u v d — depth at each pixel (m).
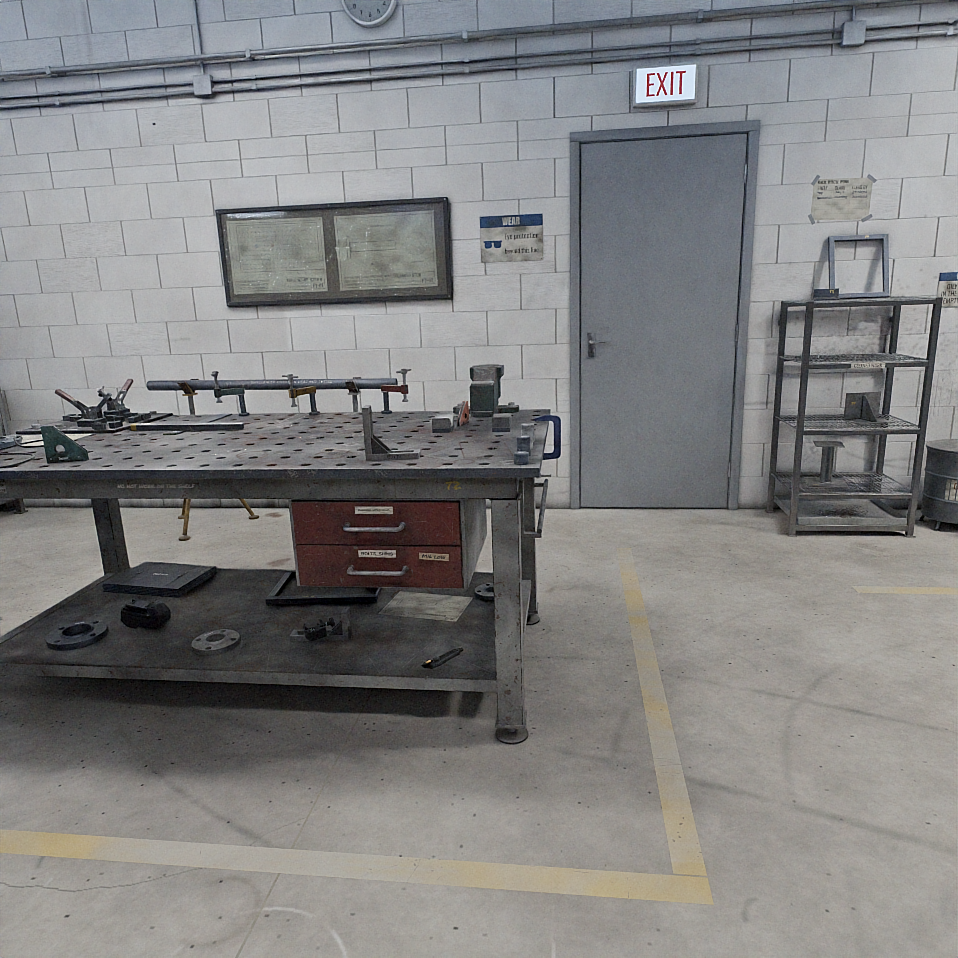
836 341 4.006
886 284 3.807
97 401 4.669
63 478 2.027
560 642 2.735
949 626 2.749
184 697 2.443
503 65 3.841
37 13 4.100
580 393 4.269
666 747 2.080
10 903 1.612
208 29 4.006
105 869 1.701
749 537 3.816
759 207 3.883
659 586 3.222
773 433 4.119
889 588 3.112
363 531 1.982
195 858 1.724
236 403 4.551
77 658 2.321
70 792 1.979
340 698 2.402
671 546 3.724
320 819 1.840
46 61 4.161
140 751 2.152
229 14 3.972
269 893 1.614
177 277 4.390
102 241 4.393
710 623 2.846
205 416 2.935
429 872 1.657
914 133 3.701
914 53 3.613
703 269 3.999
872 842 1.698
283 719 2.292
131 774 2.047
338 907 1.570
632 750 2.073
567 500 4.438
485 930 1.499
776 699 2.303
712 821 1.784
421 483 1.969
